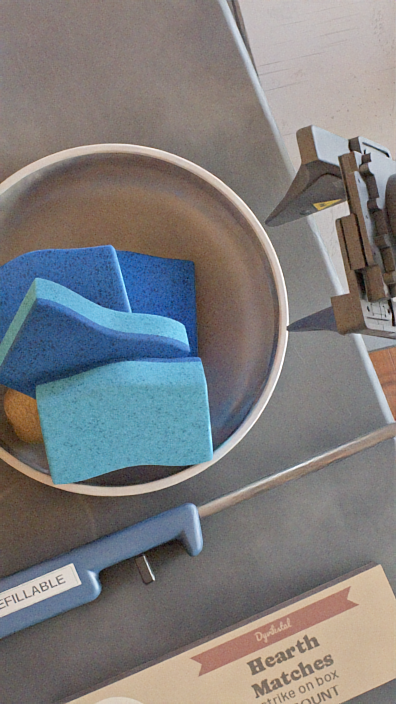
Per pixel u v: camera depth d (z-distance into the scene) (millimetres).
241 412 894
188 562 900
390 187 740
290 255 917
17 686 893
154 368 814
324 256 918
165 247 911
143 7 932
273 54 1012
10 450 872
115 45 929
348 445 892
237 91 926
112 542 879
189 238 912
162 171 898
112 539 880
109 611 898
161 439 831
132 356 821
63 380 817
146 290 880
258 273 902
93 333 806
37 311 791
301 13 1014
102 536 902
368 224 721
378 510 903
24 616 876
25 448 894
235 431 858
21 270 856
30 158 923
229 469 905
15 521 903
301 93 1009
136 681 862
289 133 1007
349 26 1013
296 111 1008
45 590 877
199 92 926
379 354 1634
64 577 877
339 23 1014
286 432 907
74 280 854
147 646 896
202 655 863
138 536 880
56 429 814
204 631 896
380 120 1007
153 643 896
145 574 883
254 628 865
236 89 927
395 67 1011
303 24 1014
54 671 894
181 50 929
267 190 921
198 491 904
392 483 904
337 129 1007
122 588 899
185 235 912
